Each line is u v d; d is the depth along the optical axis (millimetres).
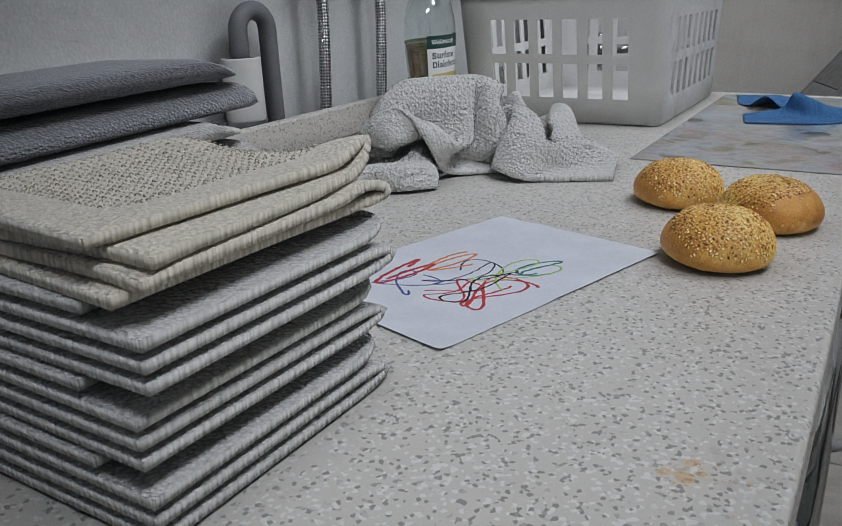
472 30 1099
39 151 473
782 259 532
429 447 332
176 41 914
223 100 619
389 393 378
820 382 373
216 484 292
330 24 1156
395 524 284
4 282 283
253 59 944
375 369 378
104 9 824
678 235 516
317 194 328
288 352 324
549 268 530
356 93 1232
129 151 399
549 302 477
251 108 955
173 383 263
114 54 843
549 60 1059
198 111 593
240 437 304
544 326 444
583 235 596
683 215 528
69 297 266
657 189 649
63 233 259
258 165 363
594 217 644
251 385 306
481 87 798
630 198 695
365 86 1251
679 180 643
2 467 318
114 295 252
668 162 662
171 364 268
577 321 449
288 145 940
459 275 526
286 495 303
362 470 318
